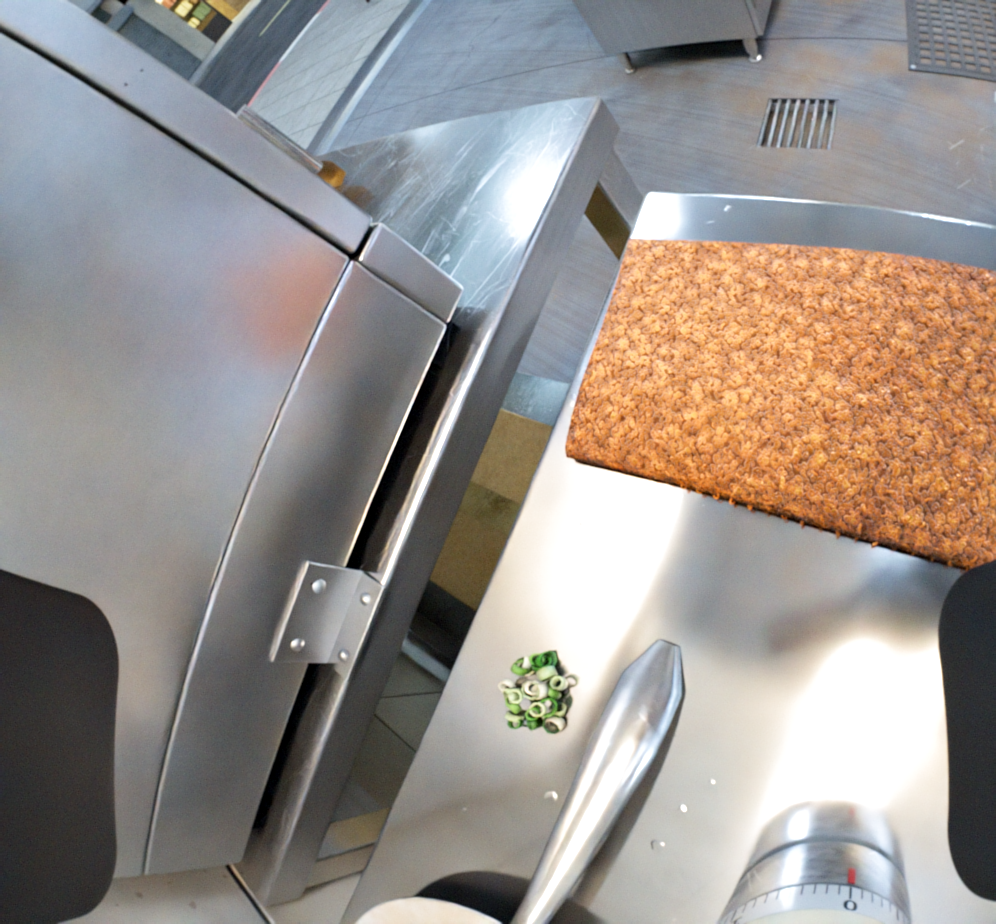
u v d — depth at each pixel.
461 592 0.778
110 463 0.176
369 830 0.351
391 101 2.468
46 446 0.155
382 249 0.248
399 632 0.296
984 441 0.125
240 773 0.251
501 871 0.173
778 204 0.197
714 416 0.179
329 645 0.281
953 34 0.925
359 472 0.273
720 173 1.245
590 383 0.209
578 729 0.179
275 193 0.201
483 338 0.294
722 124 1.286
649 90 1.478
